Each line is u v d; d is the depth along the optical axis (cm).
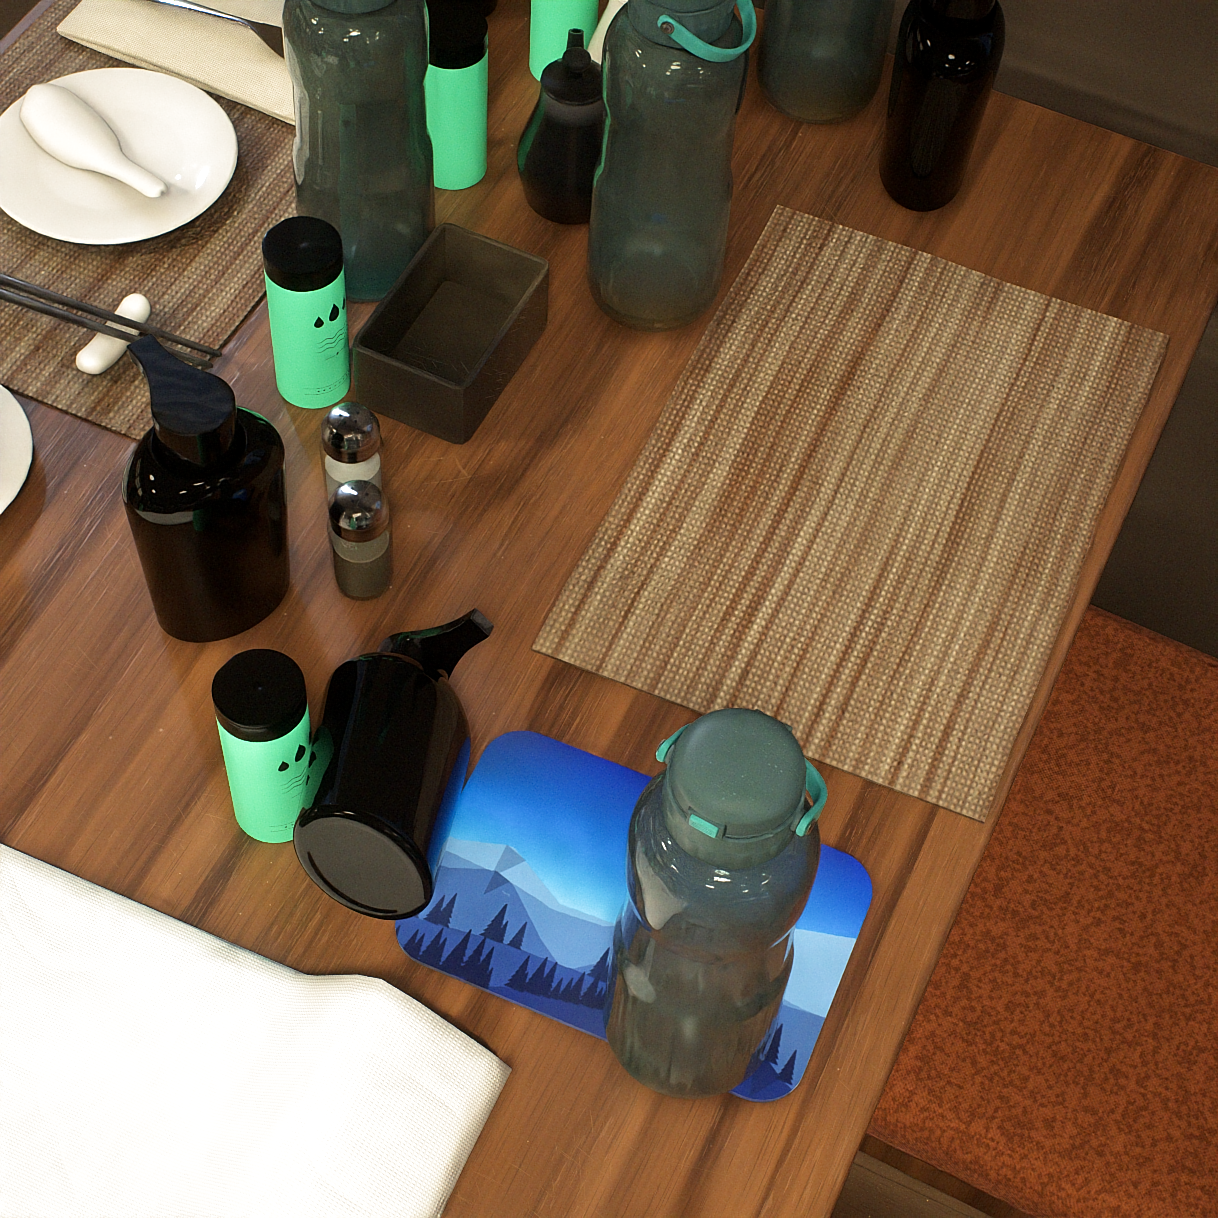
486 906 108.3
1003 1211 140.9
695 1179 101.1
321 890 108.8
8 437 122.6
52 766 112.1
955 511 124.6
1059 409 129.5
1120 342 132.9
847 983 107.3
